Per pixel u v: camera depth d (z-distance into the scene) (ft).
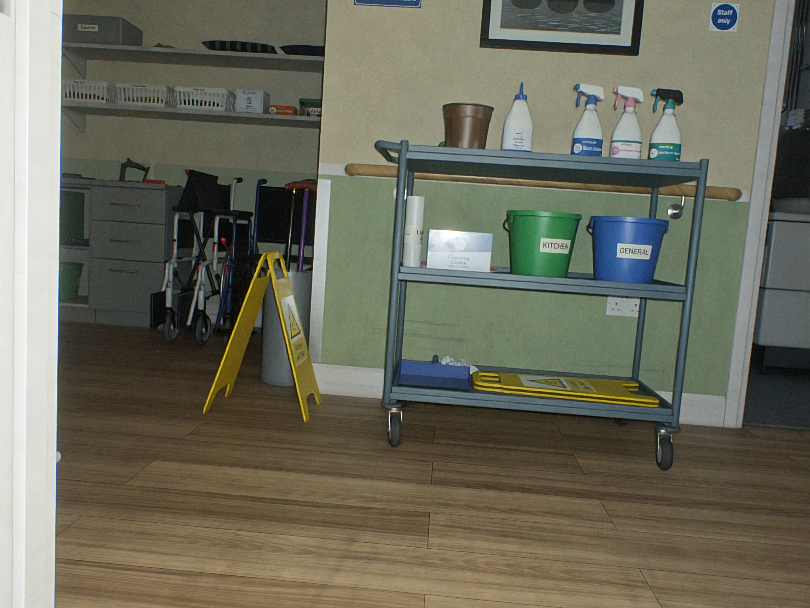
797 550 4.956
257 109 12.582
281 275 8.669
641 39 7.972
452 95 8.172
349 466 6.054
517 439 7.224
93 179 13.213
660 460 6.488
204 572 4.073
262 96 12.547
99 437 6.364
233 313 11.960
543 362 8.442
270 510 5.014
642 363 8.368
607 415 6.576
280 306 7.266
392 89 8.208
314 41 13.085
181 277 13.183
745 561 4.719
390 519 5.003
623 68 8.019
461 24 8.079
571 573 4.375
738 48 7.917
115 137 13.518
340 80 8.234
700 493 5.988
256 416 7.404
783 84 7.898
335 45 8.195
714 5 7.874
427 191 8.310
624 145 6.541
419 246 6.798
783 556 4.840
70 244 12.747
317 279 8.503
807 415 9.270
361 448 6.572
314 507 5.122
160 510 4.884
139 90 12.455
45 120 2.061
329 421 7.407
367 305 8.503
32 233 2.038
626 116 6.561
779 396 10.409
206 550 4.344
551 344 8.413
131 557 4.190
